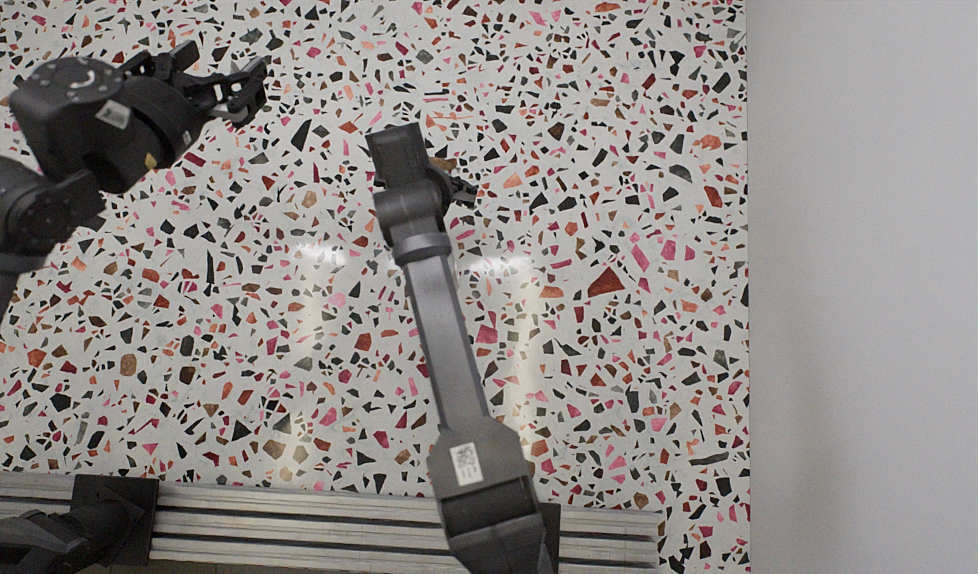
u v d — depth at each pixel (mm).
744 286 890
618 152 923
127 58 947
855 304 625
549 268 894
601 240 901
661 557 830
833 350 660
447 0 963
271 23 957
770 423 795
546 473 847
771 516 777
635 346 876
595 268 894
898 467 546
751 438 849
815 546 672
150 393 865
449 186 622
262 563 799
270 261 895
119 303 885
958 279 488
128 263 895
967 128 489
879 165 599
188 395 864
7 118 931
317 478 846
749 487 845
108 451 852
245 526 812
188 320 881
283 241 900
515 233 903
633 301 886
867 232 612
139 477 816
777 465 769
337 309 884
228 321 881
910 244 548
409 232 480
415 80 942
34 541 620
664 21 958
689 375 869
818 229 706
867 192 616
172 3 962
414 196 482
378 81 941
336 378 868
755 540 818
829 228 682
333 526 807
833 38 698
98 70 416
